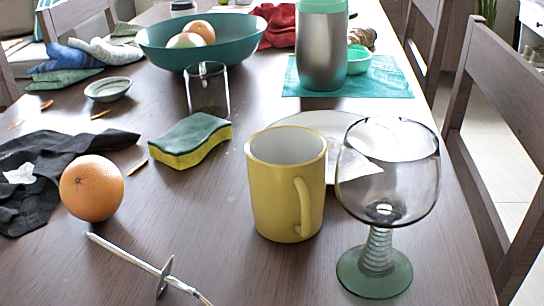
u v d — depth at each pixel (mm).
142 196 531
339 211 482
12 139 654
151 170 581
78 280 407
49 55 911
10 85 918
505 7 2596
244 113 713
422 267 395
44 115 771
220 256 433
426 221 453
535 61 2073
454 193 490
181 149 569
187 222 483
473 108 2370
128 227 480
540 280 1221
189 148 571
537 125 439
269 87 800
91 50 909
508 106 524
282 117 692
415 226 448
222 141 637
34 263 428
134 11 3006
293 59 924
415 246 421
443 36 903
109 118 734
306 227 387
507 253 471
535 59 2069
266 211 427
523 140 473
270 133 458
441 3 880
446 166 541
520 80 490
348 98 739
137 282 405
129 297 388
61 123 733
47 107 797
